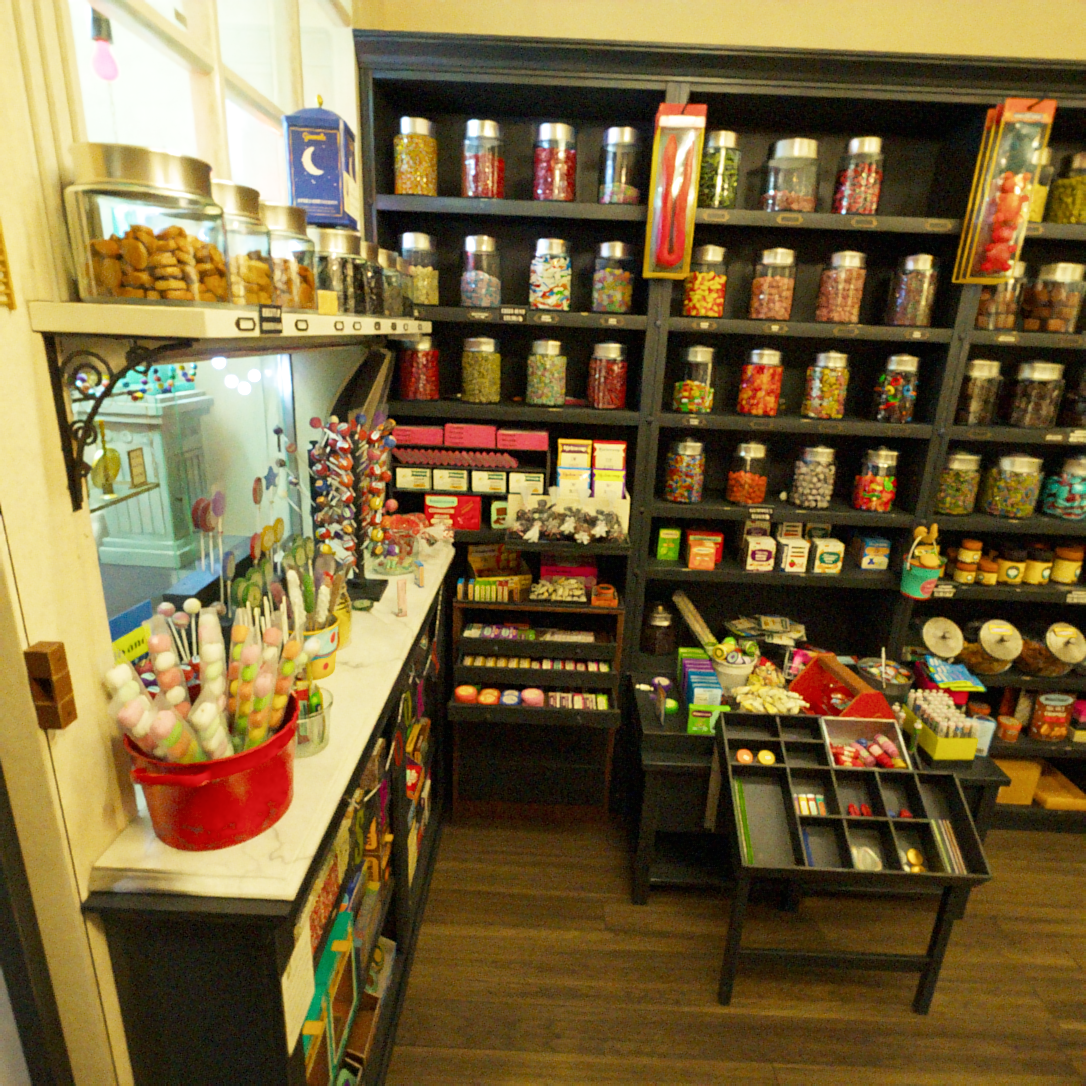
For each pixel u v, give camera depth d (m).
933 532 2.178
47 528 0.801
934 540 2.346
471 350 2.157
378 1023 1.715
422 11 2.121
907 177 2.230
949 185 2.130
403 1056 1.721
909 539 2.273
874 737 1.938
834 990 1.946
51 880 0.868
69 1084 0.962
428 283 2.087
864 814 1.822
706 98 1.953
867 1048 1.790
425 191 2.008
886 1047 1.795
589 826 2.548
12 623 0.761
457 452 2.227
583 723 2.107
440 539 2.147
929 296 2.071
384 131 2.053
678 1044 1.780
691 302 2.101
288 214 1.074
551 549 2.103
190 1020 0.985
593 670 2.223
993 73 1.839
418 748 2.243
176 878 0.902
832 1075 1.720
